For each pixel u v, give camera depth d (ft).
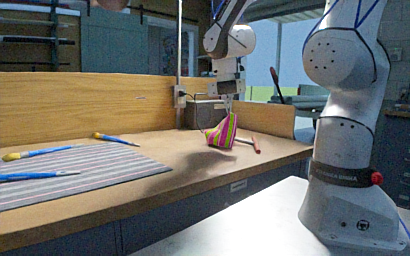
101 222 1.396
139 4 11.310
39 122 2.807
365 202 1.350
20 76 2.588
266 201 1.939
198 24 13.700
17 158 2.121
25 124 2.707
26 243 1.136
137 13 11.335
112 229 1.588
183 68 16.181
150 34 18.381
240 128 4.369
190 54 14.050
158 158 2.401
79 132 3.142
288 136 3.609
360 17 1.167
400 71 7.184
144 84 3.626
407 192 5.827
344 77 1.161
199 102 3.921
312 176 1.570
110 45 10.636
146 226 1.761
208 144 3.023
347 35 1.117
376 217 1.324
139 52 11.575
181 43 16.234
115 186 1.710
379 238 1.333
